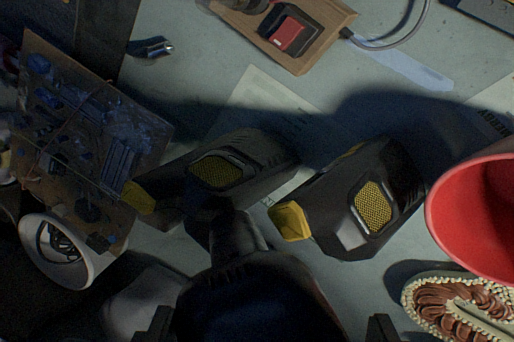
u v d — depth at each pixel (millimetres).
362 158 340
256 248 262
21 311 647
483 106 360
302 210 281
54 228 661
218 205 359
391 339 181
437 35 354
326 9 356
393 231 327
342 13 351
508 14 311
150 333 178
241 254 254
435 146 394
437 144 392
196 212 359
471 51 347
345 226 298
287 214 281
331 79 415
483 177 363
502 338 423
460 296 418
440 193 305
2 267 678
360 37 385
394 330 187
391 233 325
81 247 595
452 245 315
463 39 346
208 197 356
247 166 397
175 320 198
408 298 453
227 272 202
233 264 206
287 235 289
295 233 285
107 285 777
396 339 181
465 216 336
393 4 360
